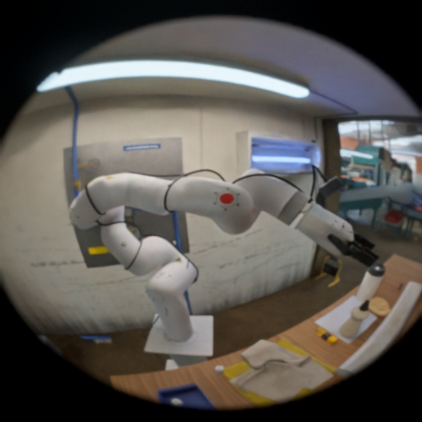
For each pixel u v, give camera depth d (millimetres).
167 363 1025
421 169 7916
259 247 1686
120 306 1288
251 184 373
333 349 415
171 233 1320
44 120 753
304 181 1717
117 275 1230
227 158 1351
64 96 676
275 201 357
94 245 1112
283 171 1396
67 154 901
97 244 1120
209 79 850
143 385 307
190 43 452
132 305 1330
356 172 7594
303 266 2061
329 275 2168
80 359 856
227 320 1577
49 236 962
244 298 1803
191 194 328
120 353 1060
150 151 1122
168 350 506
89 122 906
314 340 480
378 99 768
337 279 2052
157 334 584
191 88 981
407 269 754
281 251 1822
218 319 1594
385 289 654
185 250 1396
